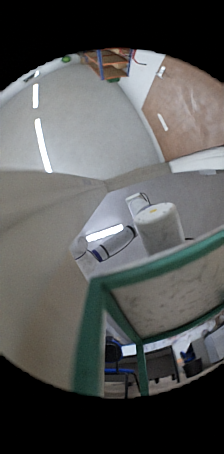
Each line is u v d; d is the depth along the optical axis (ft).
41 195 0.587
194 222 7.111
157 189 6.575
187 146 2.949
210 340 2.050
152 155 6.738
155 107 3.134
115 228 7.045
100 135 6.358
